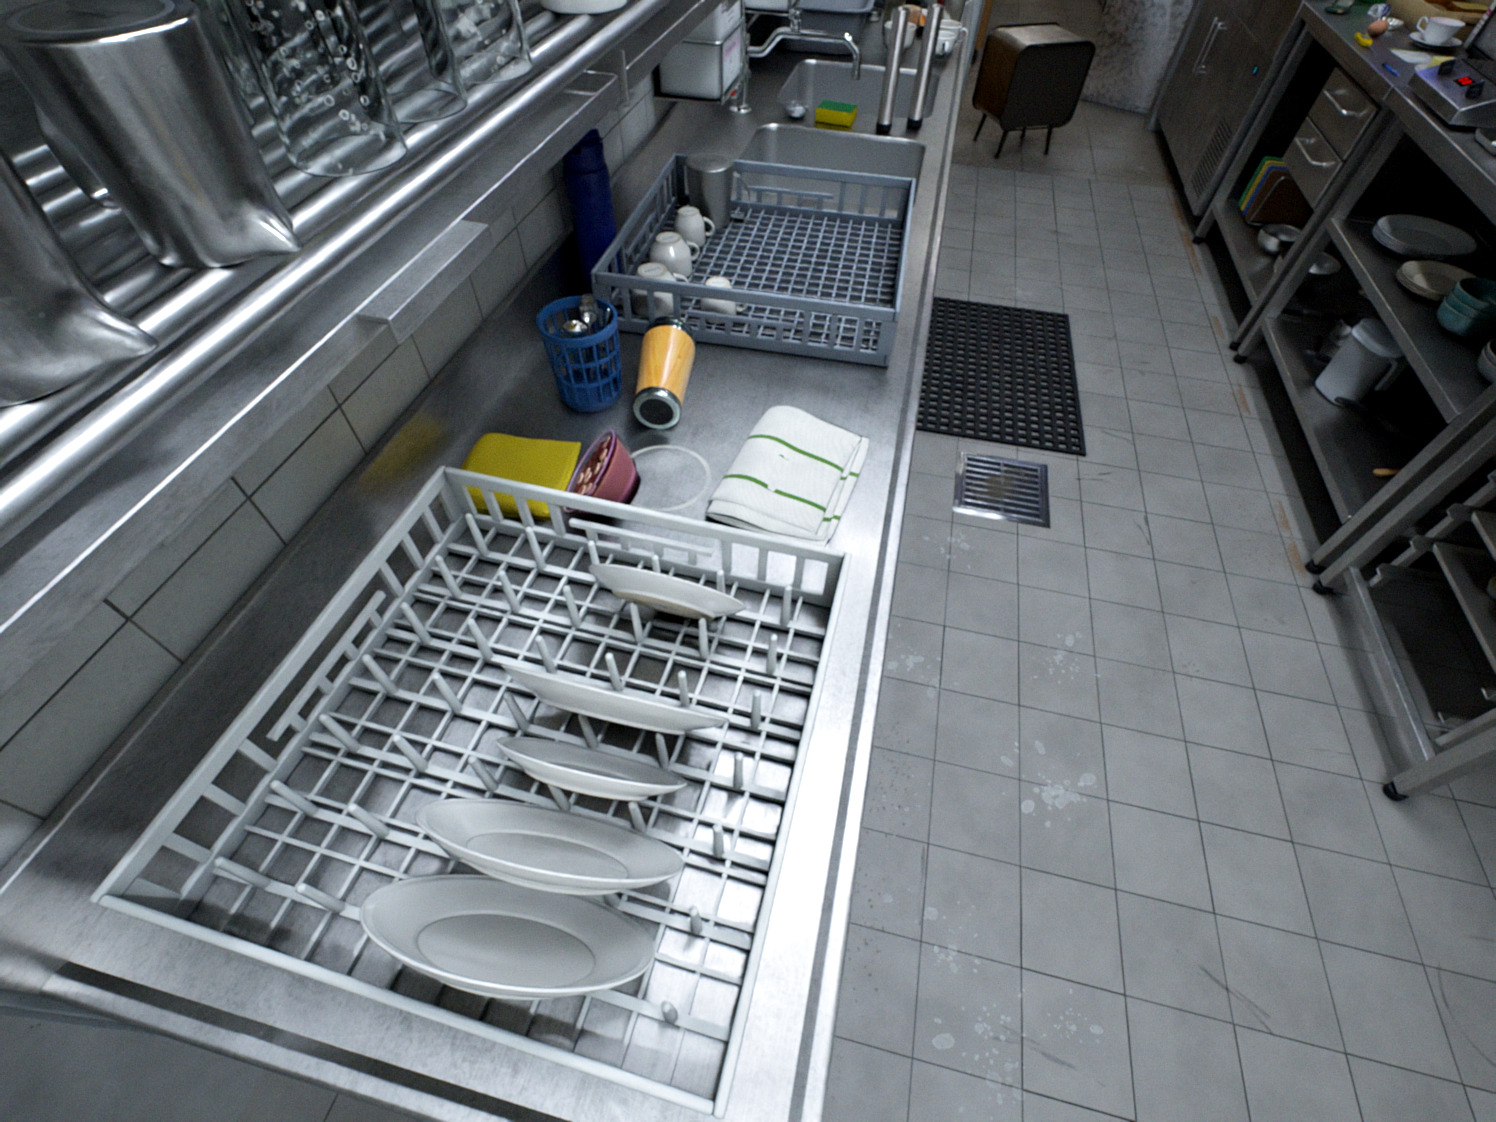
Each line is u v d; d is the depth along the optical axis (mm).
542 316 961
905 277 1293
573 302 988
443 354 920
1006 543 2055
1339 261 2781
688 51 1365
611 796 547
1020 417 2413
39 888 535
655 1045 541
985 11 4658
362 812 583
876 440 1000
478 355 973
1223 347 2732
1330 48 2444
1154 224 3396
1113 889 1450
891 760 1619
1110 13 4137
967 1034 1284
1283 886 1461
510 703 647
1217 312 2895
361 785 654
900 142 1728
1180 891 1450
